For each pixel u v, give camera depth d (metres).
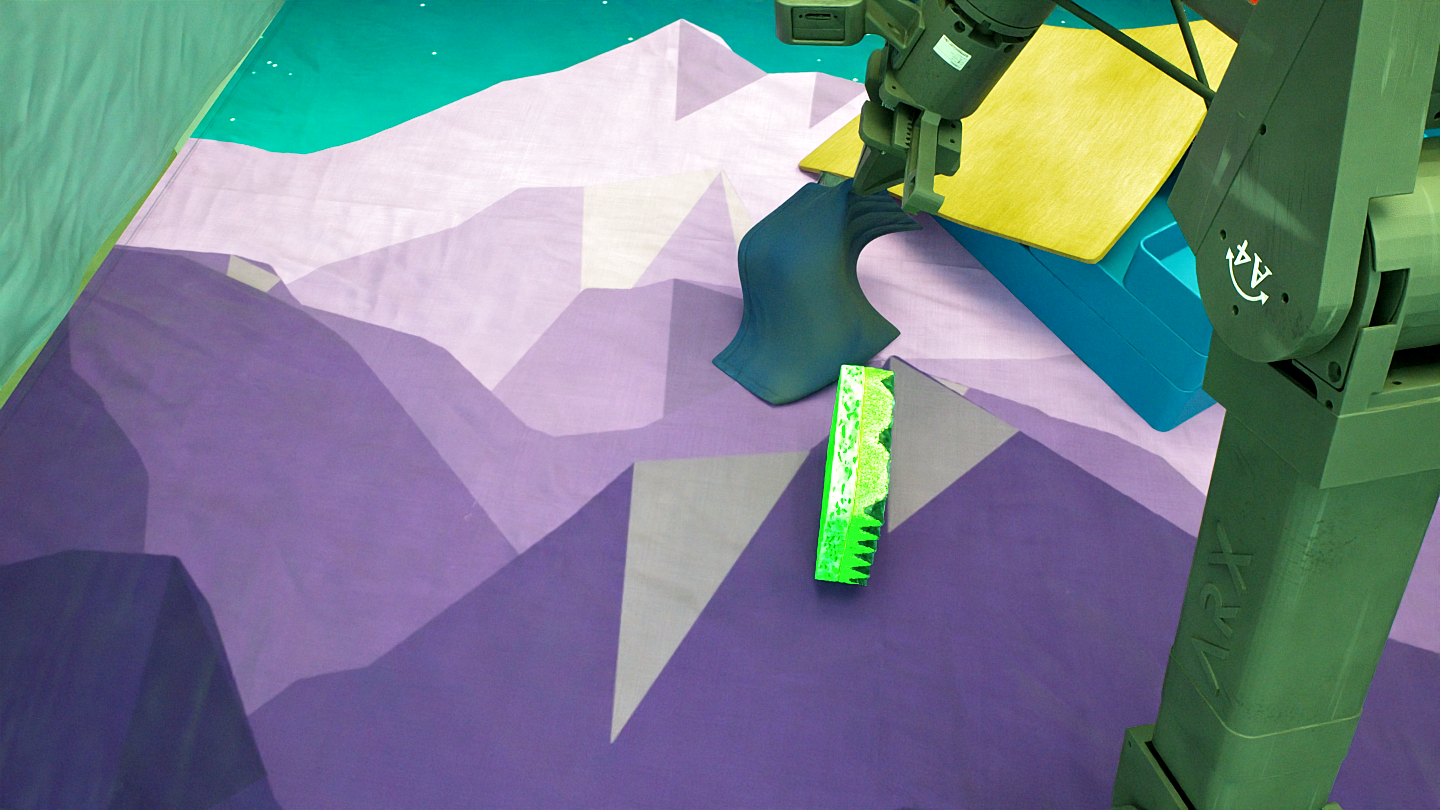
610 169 0.833
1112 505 0.643
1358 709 0.361
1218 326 0.309
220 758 0.550
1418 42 0.241
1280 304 0.279
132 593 0.608
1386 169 0.253
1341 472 0.293
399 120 0.871
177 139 0.854
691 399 0.693
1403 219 0.262
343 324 0.734
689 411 0.687
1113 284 0.653
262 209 0.806
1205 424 0.680
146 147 0.811
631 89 0.896
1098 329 0.684
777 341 0.697
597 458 0.665
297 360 0.714
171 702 0.568
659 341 0.724
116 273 0.765
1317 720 0.359
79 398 0.695
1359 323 0.270
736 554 0.623
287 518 0.639
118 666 0.581
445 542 0.628
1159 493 0.648
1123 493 0.649
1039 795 0.538
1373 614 0.335
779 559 0.621
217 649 0.587
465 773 0.545
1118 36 0.426
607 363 0.712
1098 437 0.674
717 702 0.568
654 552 0.624
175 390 0.699
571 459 0.665
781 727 0.560
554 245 0.781
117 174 0.785
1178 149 0.654
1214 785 0.378
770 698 0.570
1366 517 0.312
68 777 0.543
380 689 0.573
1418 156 0.252
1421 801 0.535
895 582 0.612
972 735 0.557
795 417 0.684
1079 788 0.540
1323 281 0.262
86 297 0.750
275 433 0.677
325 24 0.956
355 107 0.882
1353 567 0.322
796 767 0.547
